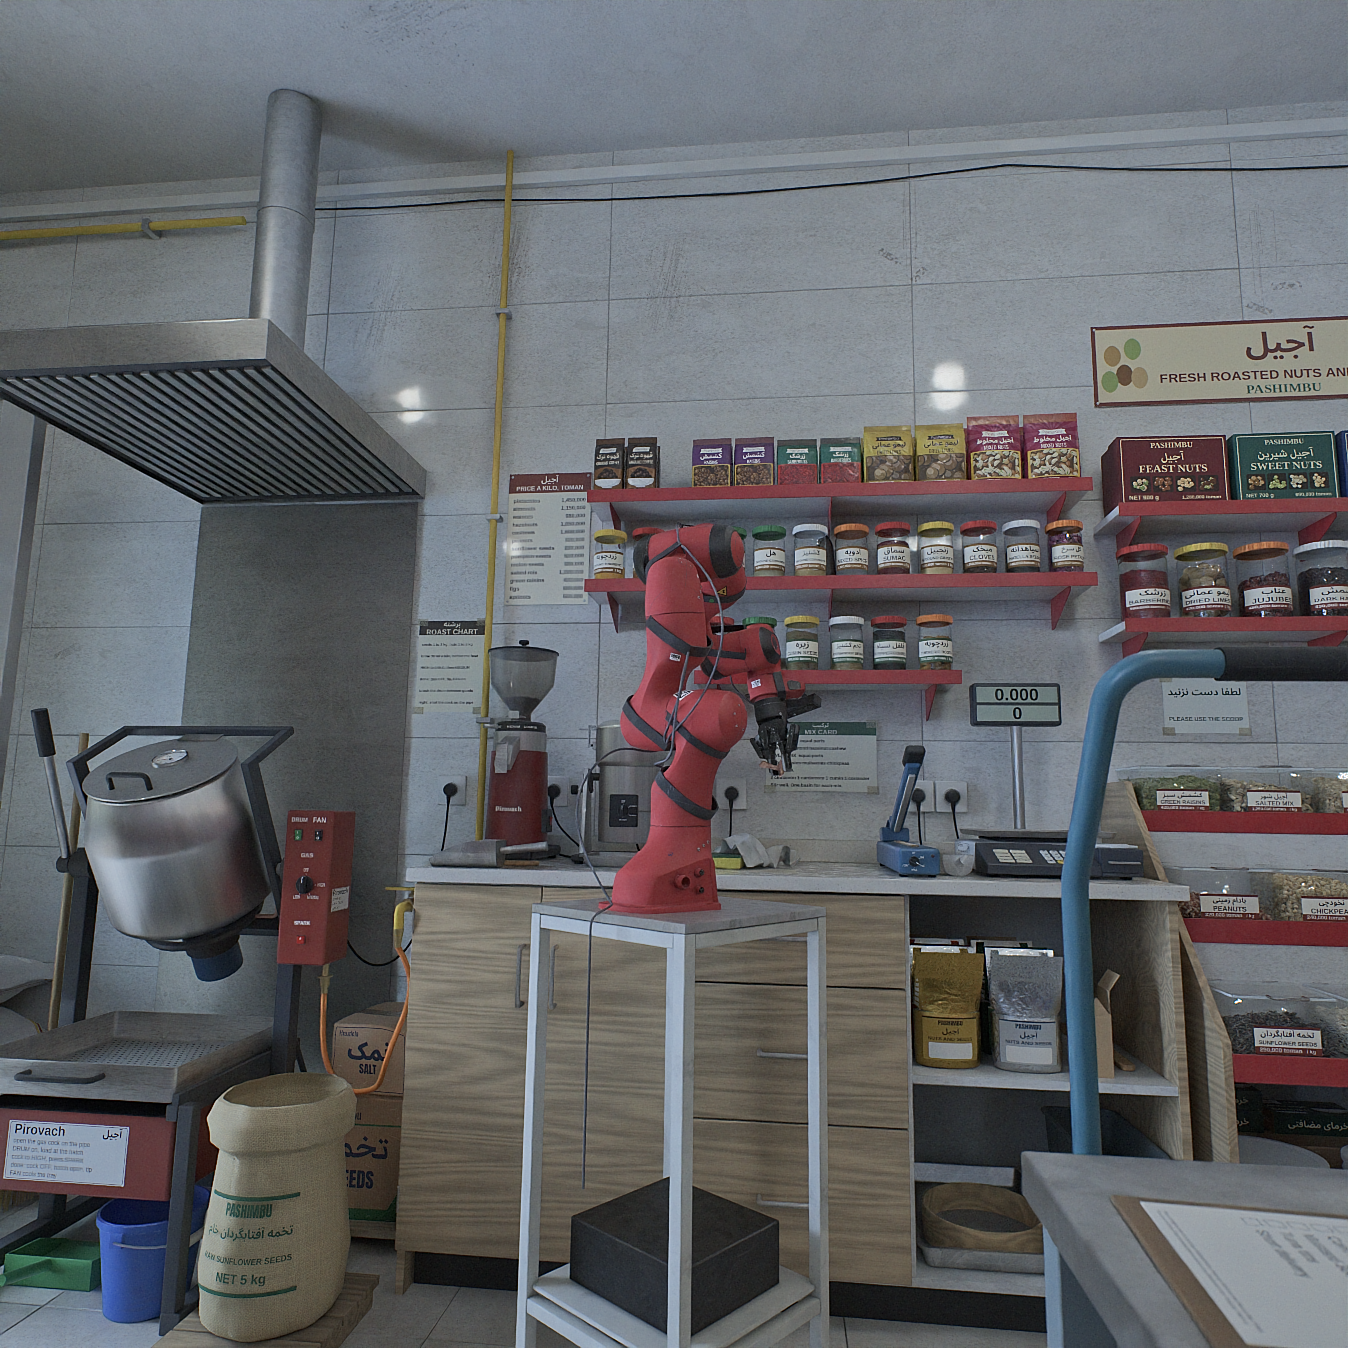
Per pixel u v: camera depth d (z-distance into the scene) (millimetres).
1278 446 2281
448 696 2610
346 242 2868
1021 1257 1786
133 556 2795
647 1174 1835
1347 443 2262
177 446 2342
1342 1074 1680
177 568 2772
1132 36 2363
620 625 2585
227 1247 1601
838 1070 1822
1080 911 870
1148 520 2334
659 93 2576
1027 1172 617
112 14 2345
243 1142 1623
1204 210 2565
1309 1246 490
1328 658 769
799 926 1555
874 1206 1779
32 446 2212
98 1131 1783
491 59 2468
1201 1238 497
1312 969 1889
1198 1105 1808
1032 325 2574
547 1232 1841
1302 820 2110
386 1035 2154
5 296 2985
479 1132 1885
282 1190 1634
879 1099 1806
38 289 2975
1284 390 2461
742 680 2327
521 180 2800
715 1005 1868
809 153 2702
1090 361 2540
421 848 2558
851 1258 1770
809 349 2640
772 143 2748
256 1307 1582
